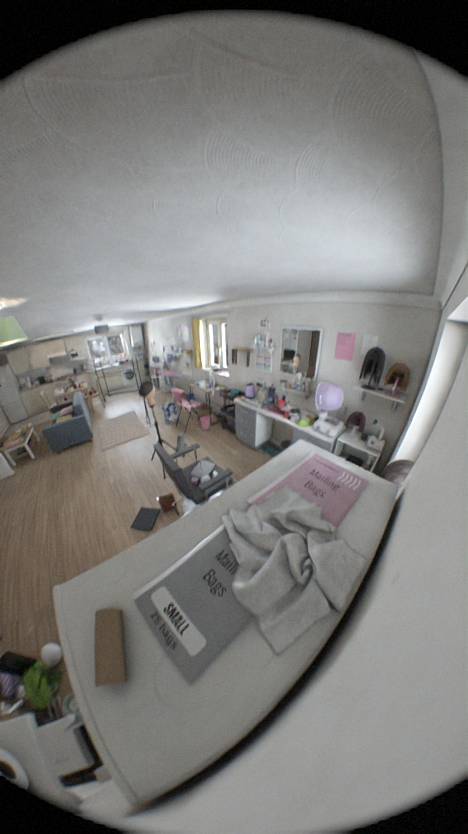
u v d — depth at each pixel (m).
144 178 0.263
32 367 4.319
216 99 0.098
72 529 1.727
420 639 0.072
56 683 0.328
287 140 0.177
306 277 1.238
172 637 0.200
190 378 4.776
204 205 0.410
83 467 2.684
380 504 0.402
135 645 0.187
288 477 0.494
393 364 1.515
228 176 0.290
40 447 3.160
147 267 0.919
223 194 0.362
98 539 1.672
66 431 2.929
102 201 0.305
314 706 0.096
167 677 0.155
